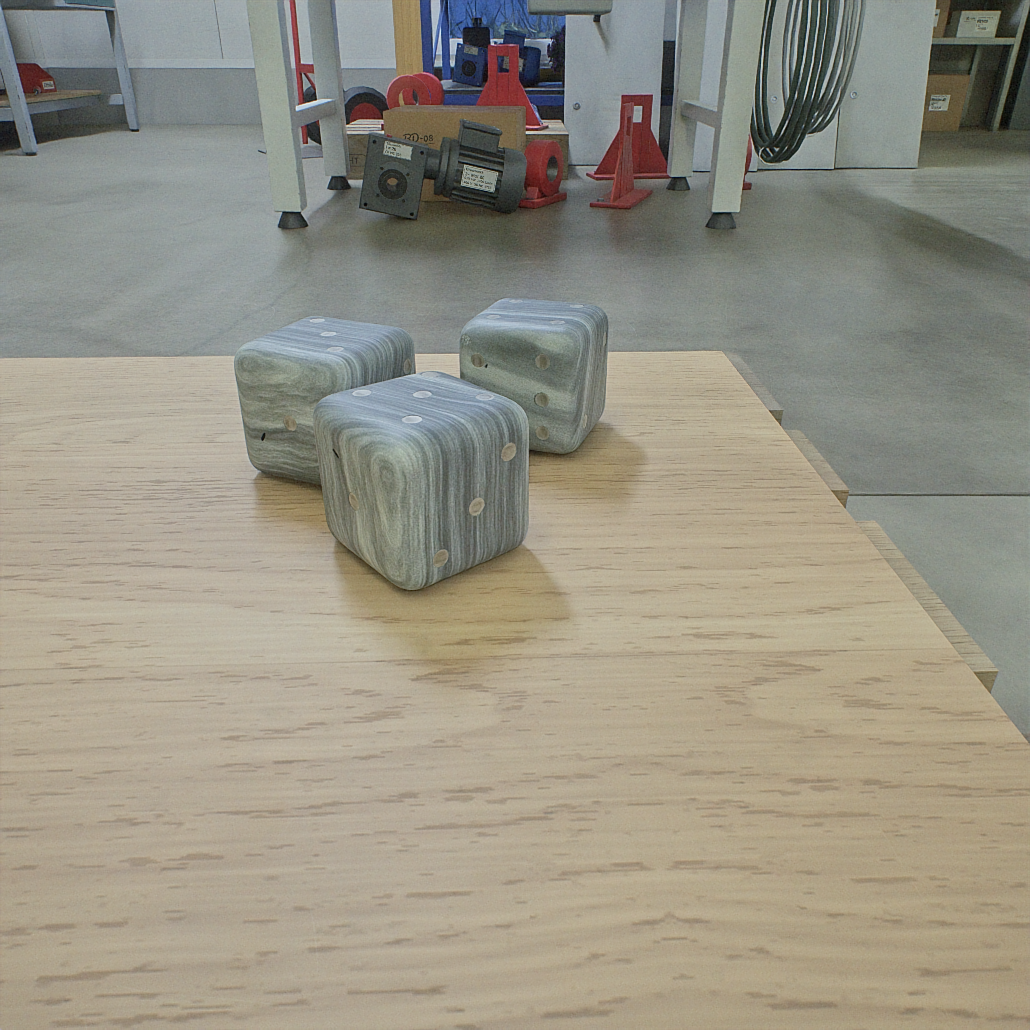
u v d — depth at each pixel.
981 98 4.780
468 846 0.301
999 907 0.280
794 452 0.593
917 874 0.291
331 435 0.430
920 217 2.258
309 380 0.498
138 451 0.592
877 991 0.255
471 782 0.327
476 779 0.329
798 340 1.315
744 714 0.361
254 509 0.519
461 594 0.439
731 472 0.565
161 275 1.675
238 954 0.265
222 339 1.313
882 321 1.407
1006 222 2.197
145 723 0.355
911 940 0.270
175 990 0.255
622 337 1.327
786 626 0.416
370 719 0.358
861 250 1.893
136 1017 0.248
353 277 1.664
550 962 0.263
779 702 0.368
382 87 4.743
